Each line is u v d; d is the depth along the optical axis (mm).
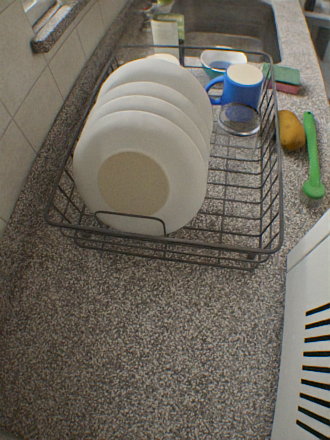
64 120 571
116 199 411
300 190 494
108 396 380
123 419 363
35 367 402
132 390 382
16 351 414
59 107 580
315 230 330
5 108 416
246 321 416
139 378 390
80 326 430
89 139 380
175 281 453
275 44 814
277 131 415
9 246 450
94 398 379
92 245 490
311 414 232
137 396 378
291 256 415
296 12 817
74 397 380
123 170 385
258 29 1012
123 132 362
